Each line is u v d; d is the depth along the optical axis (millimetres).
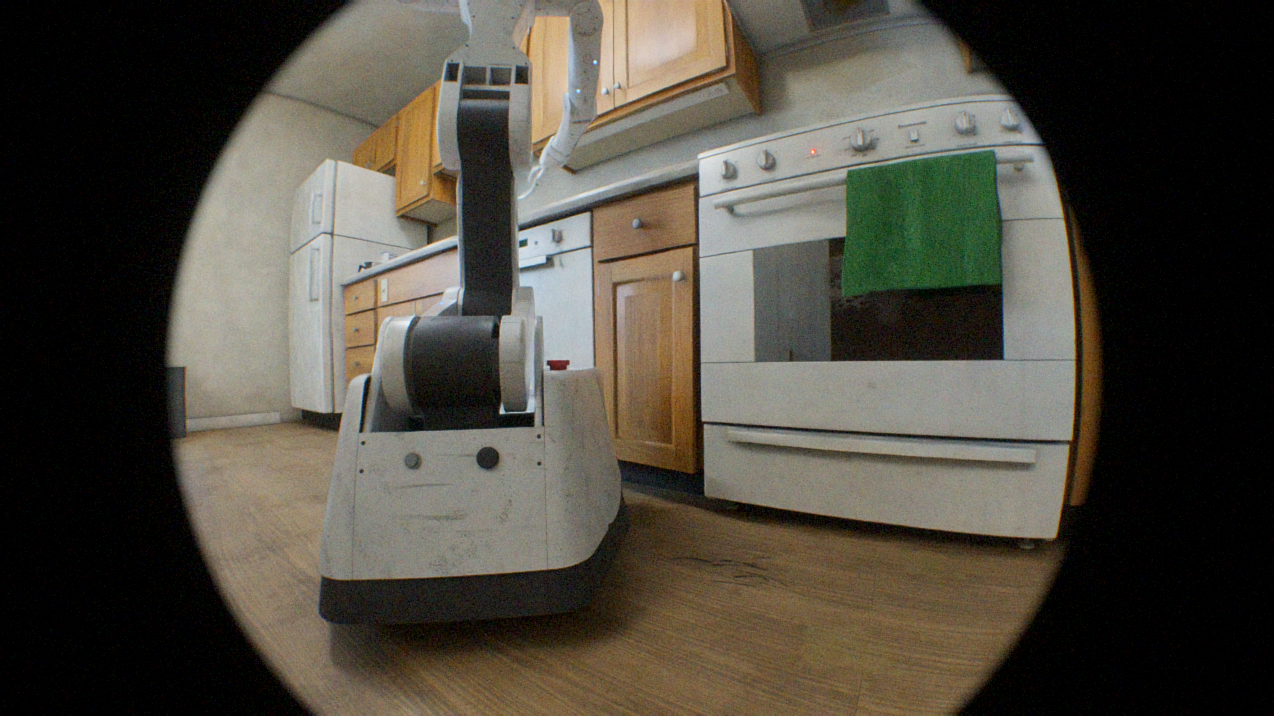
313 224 2289
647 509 1066
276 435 2143
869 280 744
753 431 935
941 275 671
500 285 922
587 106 1183
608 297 1206
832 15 1276
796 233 871
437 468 537
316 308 2253
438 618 490
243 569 658
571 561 540
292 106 2541
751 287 930
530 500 549
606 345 1218
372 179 2428
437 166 2248
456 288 912
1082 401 621
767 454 935
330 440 2032
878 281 734
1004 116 625
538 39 1764
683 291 1047
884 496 802
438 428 593
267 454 1656
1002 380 673
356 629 540
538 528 541
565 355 1338
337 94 2623
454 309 866
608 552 651
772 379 912
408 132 2415
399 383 553
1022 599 531
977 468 708
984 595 573
